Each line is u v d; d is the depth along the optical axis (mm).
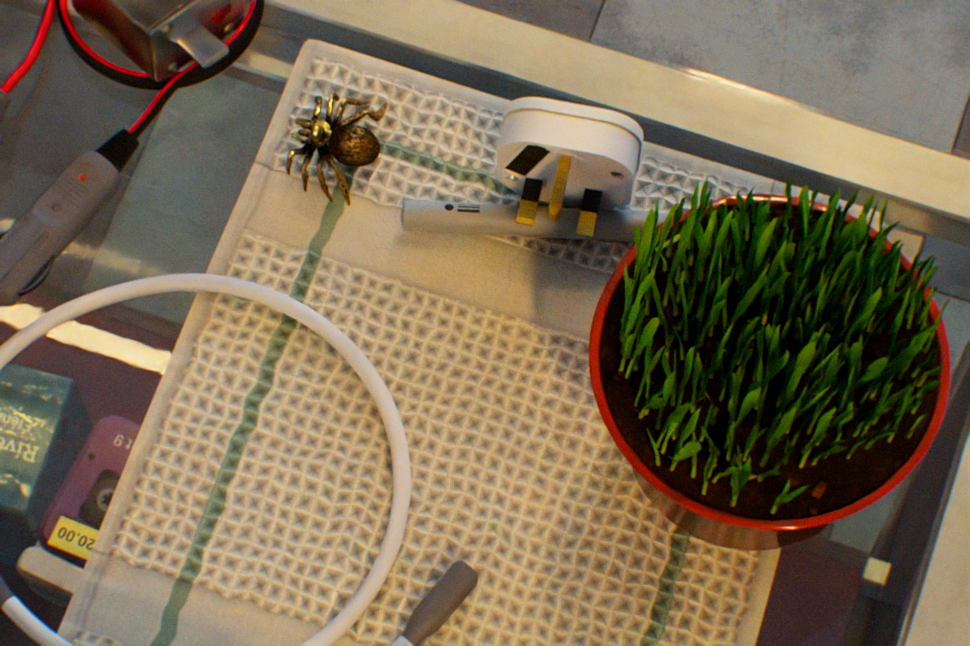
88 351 1462
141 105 2047
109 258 1997
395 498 914
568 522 917
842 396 848
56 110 2045
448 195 965
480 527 916
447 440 928
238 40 977
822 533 1910
